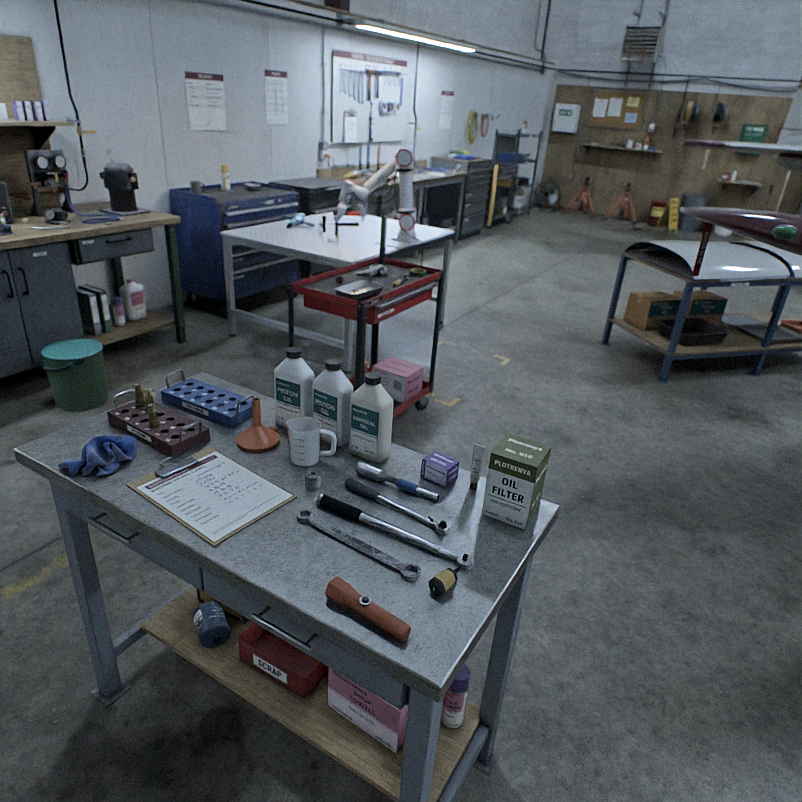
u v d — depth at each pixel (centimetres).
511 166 936.9
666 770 182.7
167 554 135.8
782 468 347.8
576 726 193.7
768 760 187.8
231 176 538.4
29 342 352.5
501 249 816.8
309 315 526.9
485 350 481.1
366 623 107.5
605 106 1074.0
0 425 331.8
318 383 155.5
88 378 345.7
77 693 192.2
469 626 108.5
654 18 998.8
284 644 190.9
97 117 422.3
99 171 434.5
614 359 482.7
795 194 978.8
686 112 986.8
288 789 170.3
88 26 400.1
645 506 304.9
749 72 958.8
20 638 209.2
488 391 413.4
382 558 121.1
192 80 477.3
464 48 712.7
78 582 170.2
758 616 242.3
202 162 507.9
